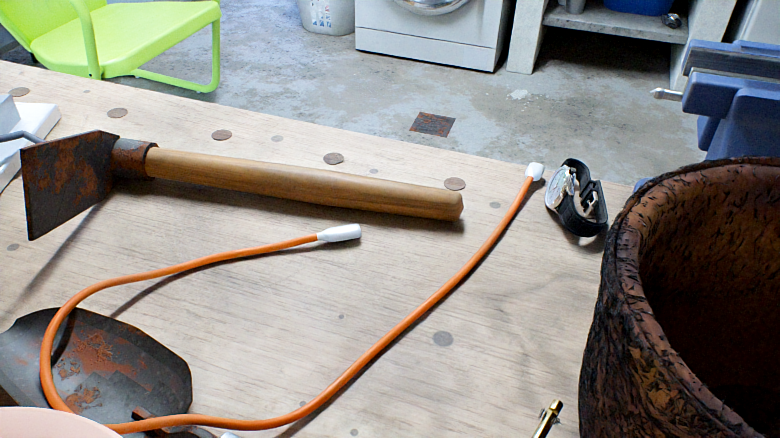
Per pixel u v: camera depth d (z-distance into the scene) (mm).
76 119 674
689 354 438
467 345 459
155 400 412
